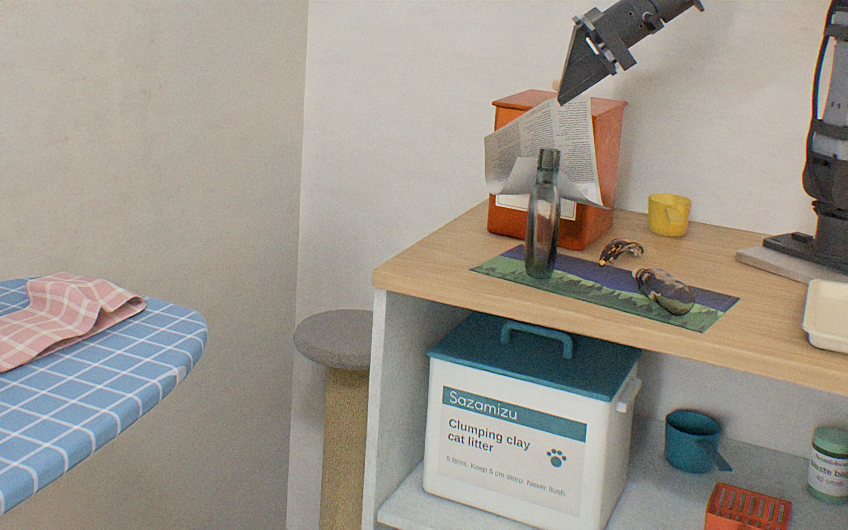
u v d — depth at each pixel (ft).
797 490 5.127
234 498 6.348
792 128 5.257
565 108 4.417
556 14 5.702
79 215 4.764
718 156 5.432
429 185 6.186
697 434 5.406
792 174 5.287
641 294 4.363
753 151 5.353
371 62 6.242
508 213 5.026
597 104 5.041
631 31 4.237
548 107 4.421
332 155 6.451
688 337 3.946
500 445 4.679
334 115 6.405
